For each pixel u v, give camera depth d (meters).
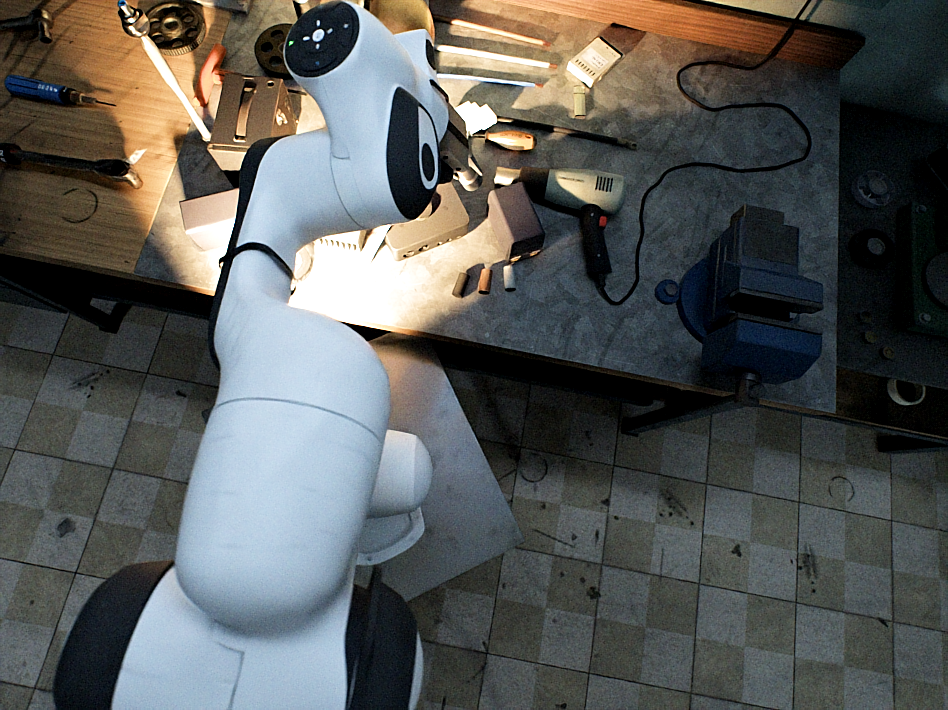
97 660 0.305
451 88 1.052
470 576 1.668
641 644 1.646
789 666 1.653
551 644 1.632
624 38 1.106
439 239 0.931
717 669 1.640
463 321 0.934
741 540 1.740
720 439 1.819
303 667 0.315
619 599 1.675
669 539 1.728
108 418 1.727
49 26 1.029
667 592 1.687
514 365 1.613
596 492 1.753
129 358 1.779
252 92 0.893
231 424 0.310
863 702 1.639
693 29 1.087
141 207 0.954
